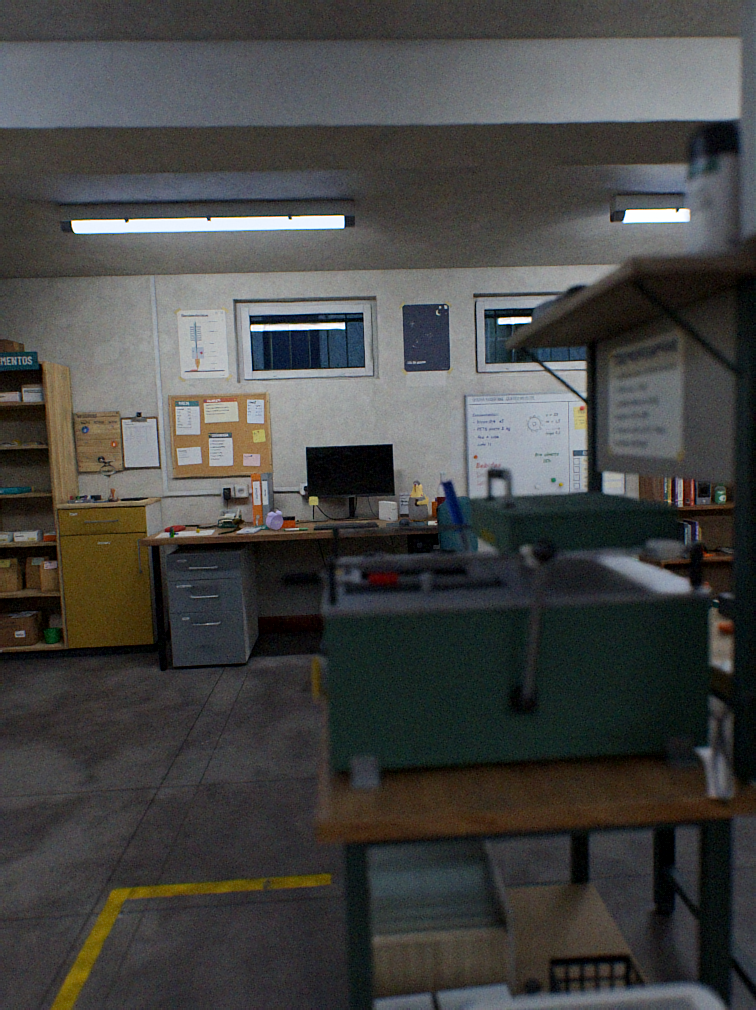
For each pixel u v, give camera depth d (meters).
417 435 4.237
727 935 0.944
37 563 4.003
